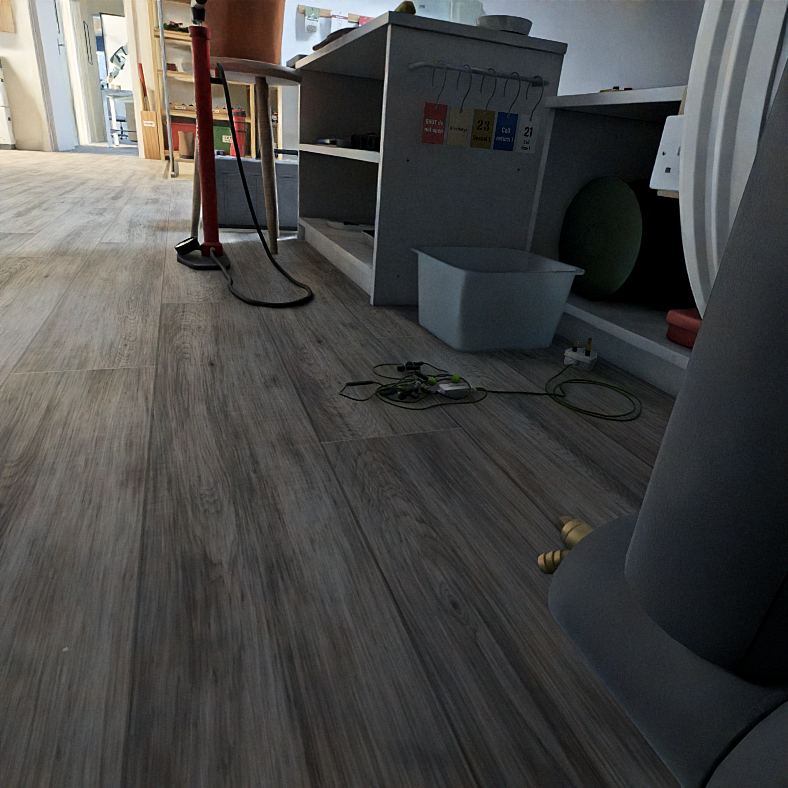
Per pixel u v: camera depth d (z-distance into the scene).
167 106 3.595
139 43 5.200
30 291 0.992
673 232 0.899
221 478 0.503
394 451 0.574
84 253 1.314
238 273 1.252
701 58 0.302
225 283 1.158
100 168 3.840
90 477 0.487
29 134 5.201
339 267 1.379
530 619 0.379
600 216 0.946
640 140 1.025
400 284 1.091
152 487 0.482
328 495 0.493
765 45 0.269
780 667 0.211
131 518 0.441
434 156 1.005
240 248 1.530
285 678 0.321
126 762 0.271
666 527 0.229
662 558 0.231
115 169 3.862
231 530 0.438
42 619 0.345
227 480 0.501
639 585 0.247
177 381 0.689
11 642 0.327
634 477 0.565
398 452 0.573
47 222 1.667
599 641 0.272
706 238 0.342
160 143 5.247
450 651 0.349
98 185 2.777
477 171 1.046
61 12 7.383
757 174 0.186
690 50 1.068
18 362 0.702
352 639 0.351
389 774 0.277
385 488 0.510
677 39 1.069
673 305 1.006
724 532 0.204
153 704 0.300
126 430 0.568
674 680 0.234
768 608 0.201
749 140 0.289
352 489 0.504
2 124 4.931
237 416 0.616
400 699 0.315
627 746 0.300
